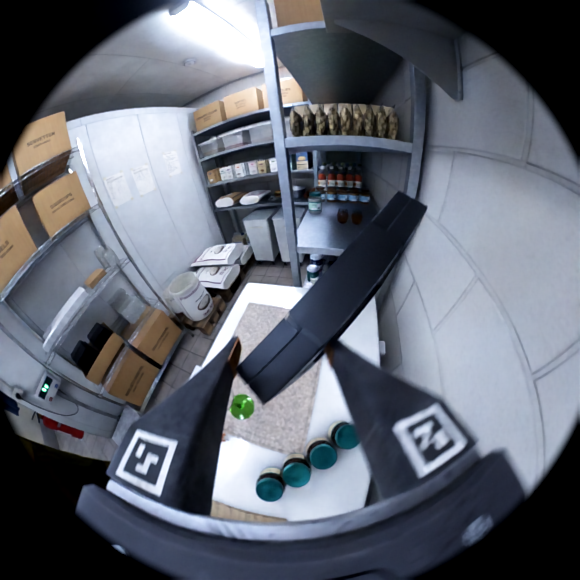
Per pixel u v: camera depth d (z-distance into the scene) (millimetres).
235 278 1946
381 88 458
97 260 801
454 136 169
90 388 638
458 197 223
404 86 260
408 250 525
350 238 676
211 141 1462
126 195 932
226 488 215
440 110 168
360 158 1612
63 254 489
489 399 110
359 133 388
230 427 338
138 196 1059
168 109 896
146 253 1304
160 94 731
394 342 579
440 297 315
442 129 196
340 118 374
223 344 532
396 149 325
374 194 1068
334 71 332
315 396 394
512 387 78
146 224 1236
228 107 1082
